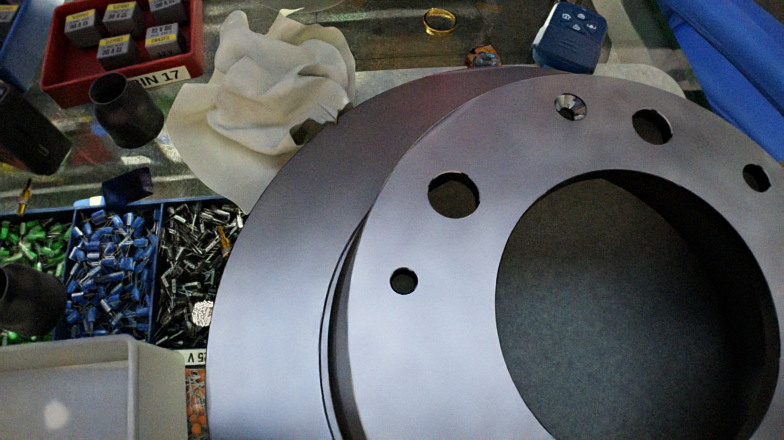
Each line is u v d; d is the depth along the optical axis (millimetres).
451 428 105
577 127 142
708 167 138
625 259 213
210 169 220
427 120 216
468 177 133
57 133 215
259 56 228
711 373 191
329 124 213
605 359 193
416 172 133
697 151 141
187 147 219
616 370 191
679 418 182
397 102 220
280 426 159
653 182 139
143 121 219
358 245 123
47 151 213
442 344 113
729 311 189
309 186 200
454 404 107
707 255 197
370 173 203
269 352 170
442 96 223
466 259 122
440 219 127
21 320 171
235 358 169
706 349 195
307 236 190
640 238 218
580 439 179
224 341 171
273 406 162
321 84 225
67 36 241
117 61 236
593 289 206
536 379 189
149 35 237
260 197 197
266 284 181
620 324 199
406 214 127
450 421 105
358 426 112
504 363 111
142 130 222
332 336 155
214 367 167
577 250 214
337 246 189
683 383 189
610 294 205
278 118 228
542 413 183
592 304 203
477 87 226
